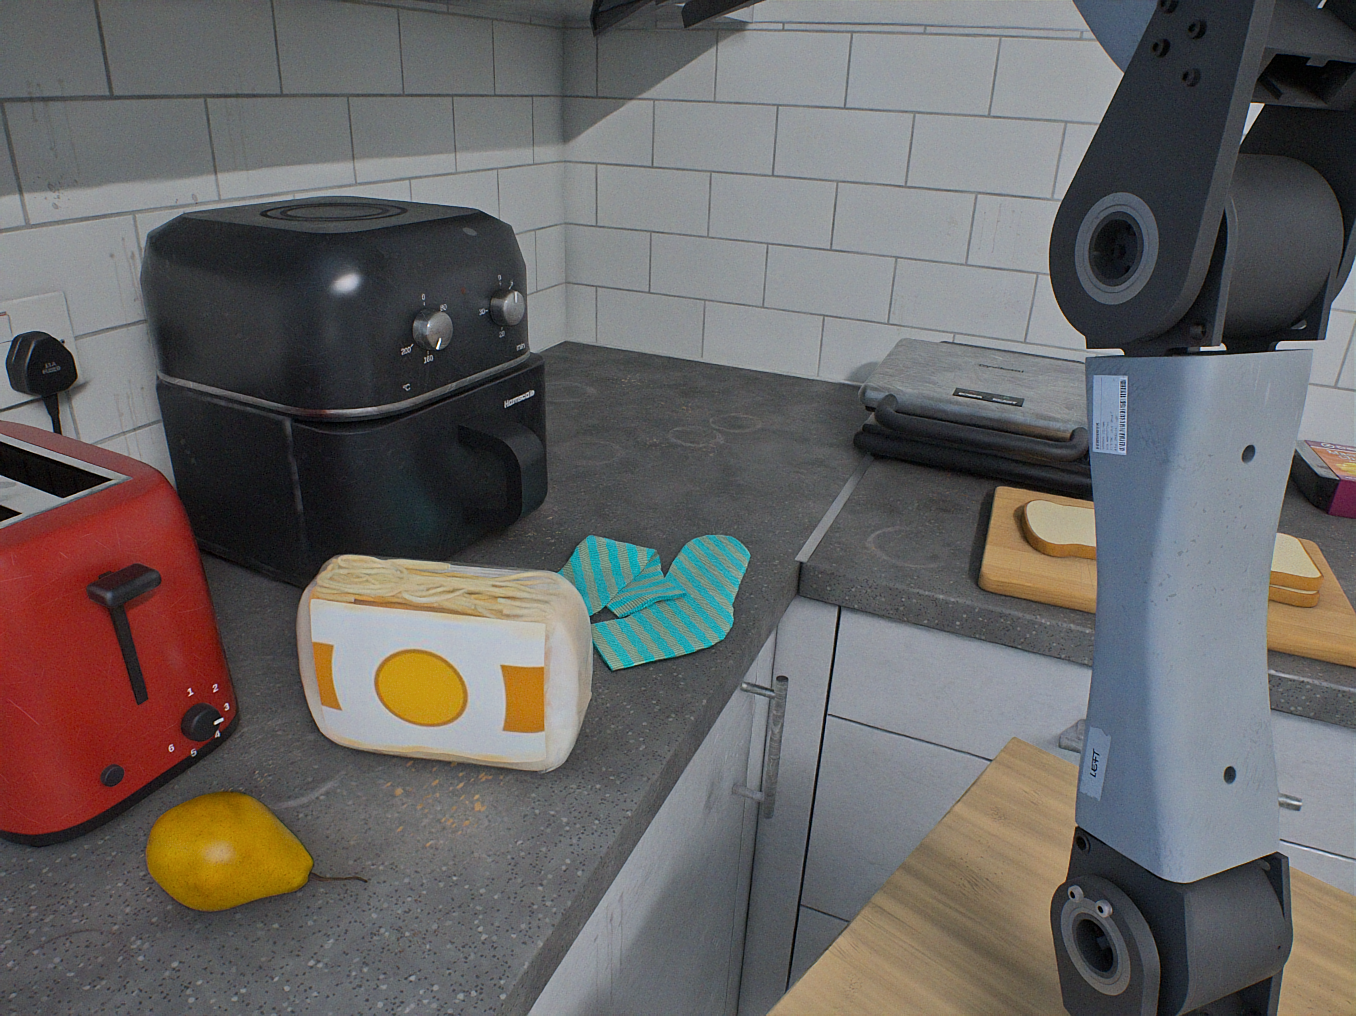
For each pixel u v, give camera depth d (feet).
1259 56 0.818
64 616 1.576
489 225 2.575
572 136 4.766
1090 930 1.164
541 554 2.859
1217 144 0.848
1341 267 0.970
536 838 1.782
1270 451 1.014
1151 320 0.949
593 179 4.810
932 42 3.916
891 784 3.134
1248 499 1.027
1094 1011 1.139
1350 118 0.937
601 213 4.866
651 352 5.022
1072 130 3.826
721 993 3.519
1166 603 1.032
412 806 1.847
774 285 4.629
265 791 1.865
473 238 2.476
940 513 3.244
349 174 3.444
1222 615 1.058
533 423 2.873
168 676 1.792
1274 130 1.022
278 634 2.396
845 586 2.831
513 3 3.602
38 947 1.493
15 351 2.368
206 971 1.474
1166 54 0.889
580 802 1.878
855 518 3.181
